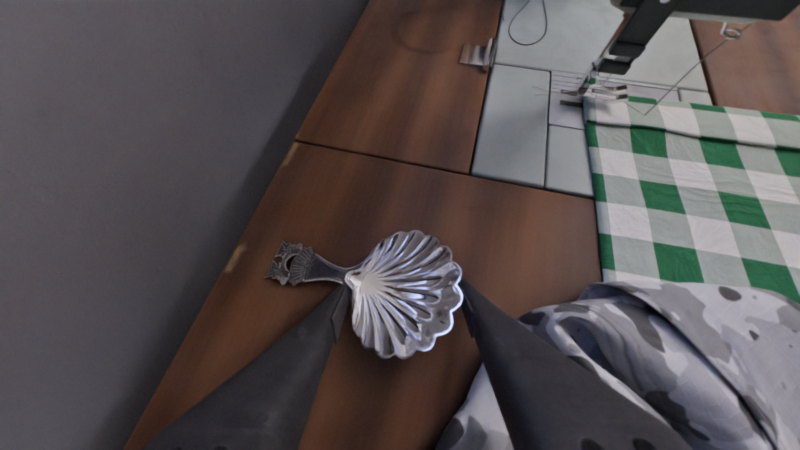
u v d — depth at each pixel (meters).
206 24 0.166
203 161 0.185
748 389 0.113
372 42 0.262
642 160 0.195
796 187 0.181
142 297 0.166
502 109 0.220
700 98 0.218
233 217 0.224
